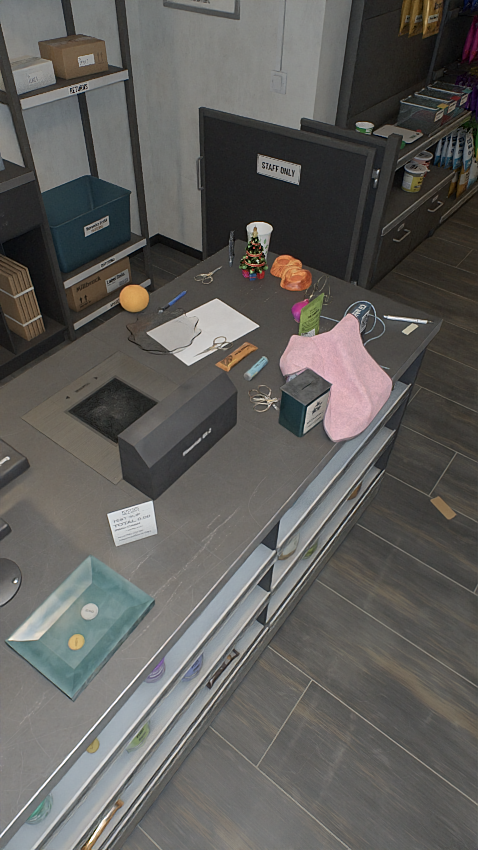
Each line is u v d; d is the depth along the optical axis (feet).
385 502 7.274
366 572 6.555
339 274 9.236
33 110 8.381
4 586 3.103
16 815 2.388
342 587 6.414
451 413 8.474
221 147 9.029
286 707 5.496
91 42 7.478
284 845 4.729
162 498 3.576
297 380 3.869
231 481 3.685
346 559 6.671
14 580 3.121
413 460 7.794
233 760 5.165
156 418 3.435
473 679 5.723
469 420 8.376
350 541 6.848
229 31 8.285
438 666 5.807
